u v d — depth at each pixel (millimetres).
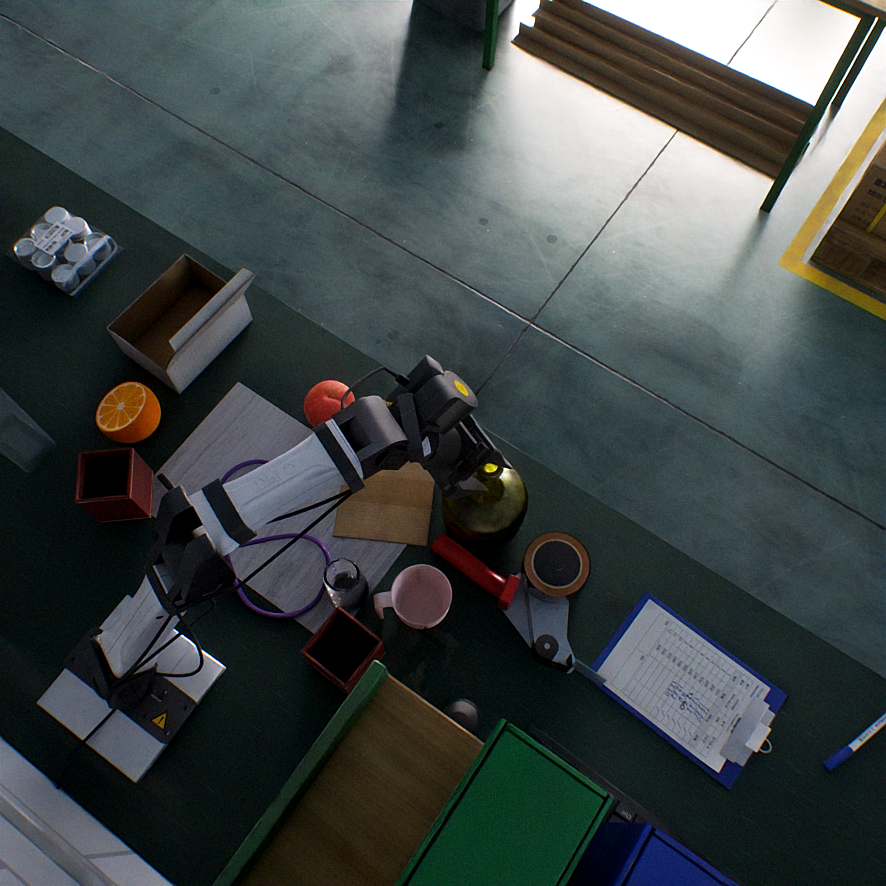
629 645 1277
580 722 1236
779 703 1245
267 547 1339
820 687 1257
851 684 1259
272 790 1198
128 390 1377
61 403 1441
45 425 1424
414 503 1363
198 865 1159
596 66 2831
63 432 1419
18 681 1257
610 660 1268
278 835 632
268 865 624
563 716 1239
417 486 1375
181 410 1436
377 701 671
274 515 961
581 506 1370
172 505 922
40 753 1216
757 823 1183
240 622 1293
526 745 356
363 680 646
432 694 1251
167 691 1228
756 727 1221
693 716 1236
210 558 904
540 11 2969
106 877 990
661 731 1228
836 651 1278
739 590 1315
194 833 1175
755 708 1237
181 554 962
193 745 1221
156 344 1485
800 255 2560
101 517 1332
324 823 636
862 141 2740
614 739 1227
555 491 1380
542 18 2894
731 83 2836
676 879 336
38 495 1374
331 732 631
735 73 2809
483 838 342
